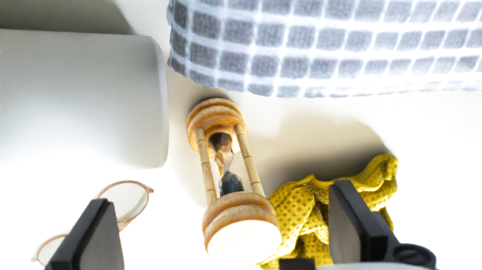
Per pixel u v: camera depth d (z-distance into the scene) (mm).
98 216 138
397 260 107
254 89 155
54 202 261
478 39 167
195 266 328
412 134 283
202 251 319
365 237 117
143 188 268
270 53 147
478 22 162
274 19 140
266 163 275
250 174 198
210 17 140
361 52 154
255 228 170
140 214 282
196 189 277
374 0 141
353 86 163
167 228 295
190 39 148
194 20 143
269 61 149
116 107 160
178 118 240
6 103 148
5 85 148
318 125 263
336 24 145
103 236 136
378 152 288
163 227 294
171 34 157
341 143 276
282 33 143
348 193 139
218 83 155
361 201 133
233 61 148
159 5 199
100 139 161
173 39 155
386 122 272
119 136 163
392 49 156
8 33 163
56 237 279
